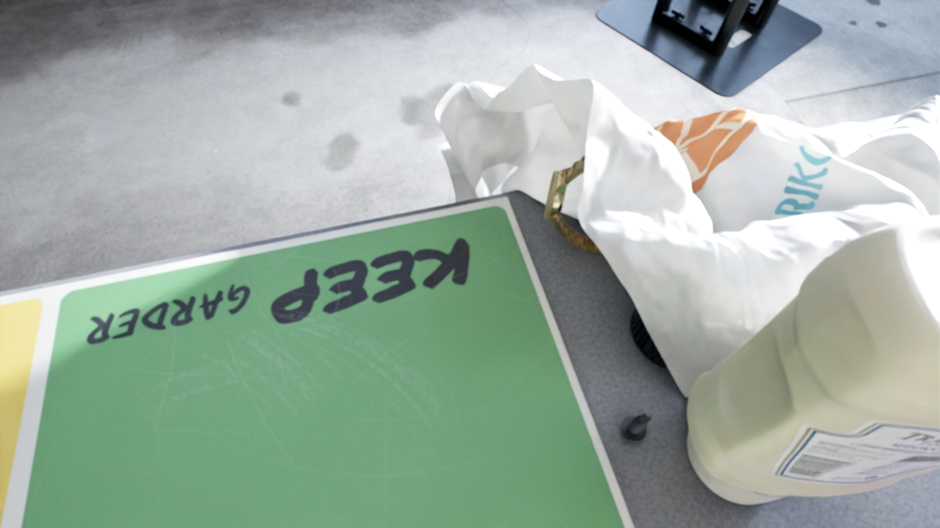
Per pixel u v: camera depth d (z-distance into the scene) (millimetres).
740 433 160
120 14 1626
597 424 230
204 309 255
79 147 1325
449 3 1671
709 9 1657
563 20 1627
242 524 205
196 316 252
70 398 231
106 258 1149
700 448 182
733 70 1499
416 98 1432
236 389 233
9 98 1420
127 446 220
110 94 1431
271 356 242
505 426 226
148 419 226
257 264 268
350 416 227
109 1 1662
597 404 235
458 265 269
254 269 267
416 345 245
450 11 1648
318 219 1211
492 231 281
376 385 235
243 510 207
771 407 145
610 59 1528
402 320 252
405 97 1434
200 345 245
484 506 209
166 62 1505
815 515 212
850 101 1439
